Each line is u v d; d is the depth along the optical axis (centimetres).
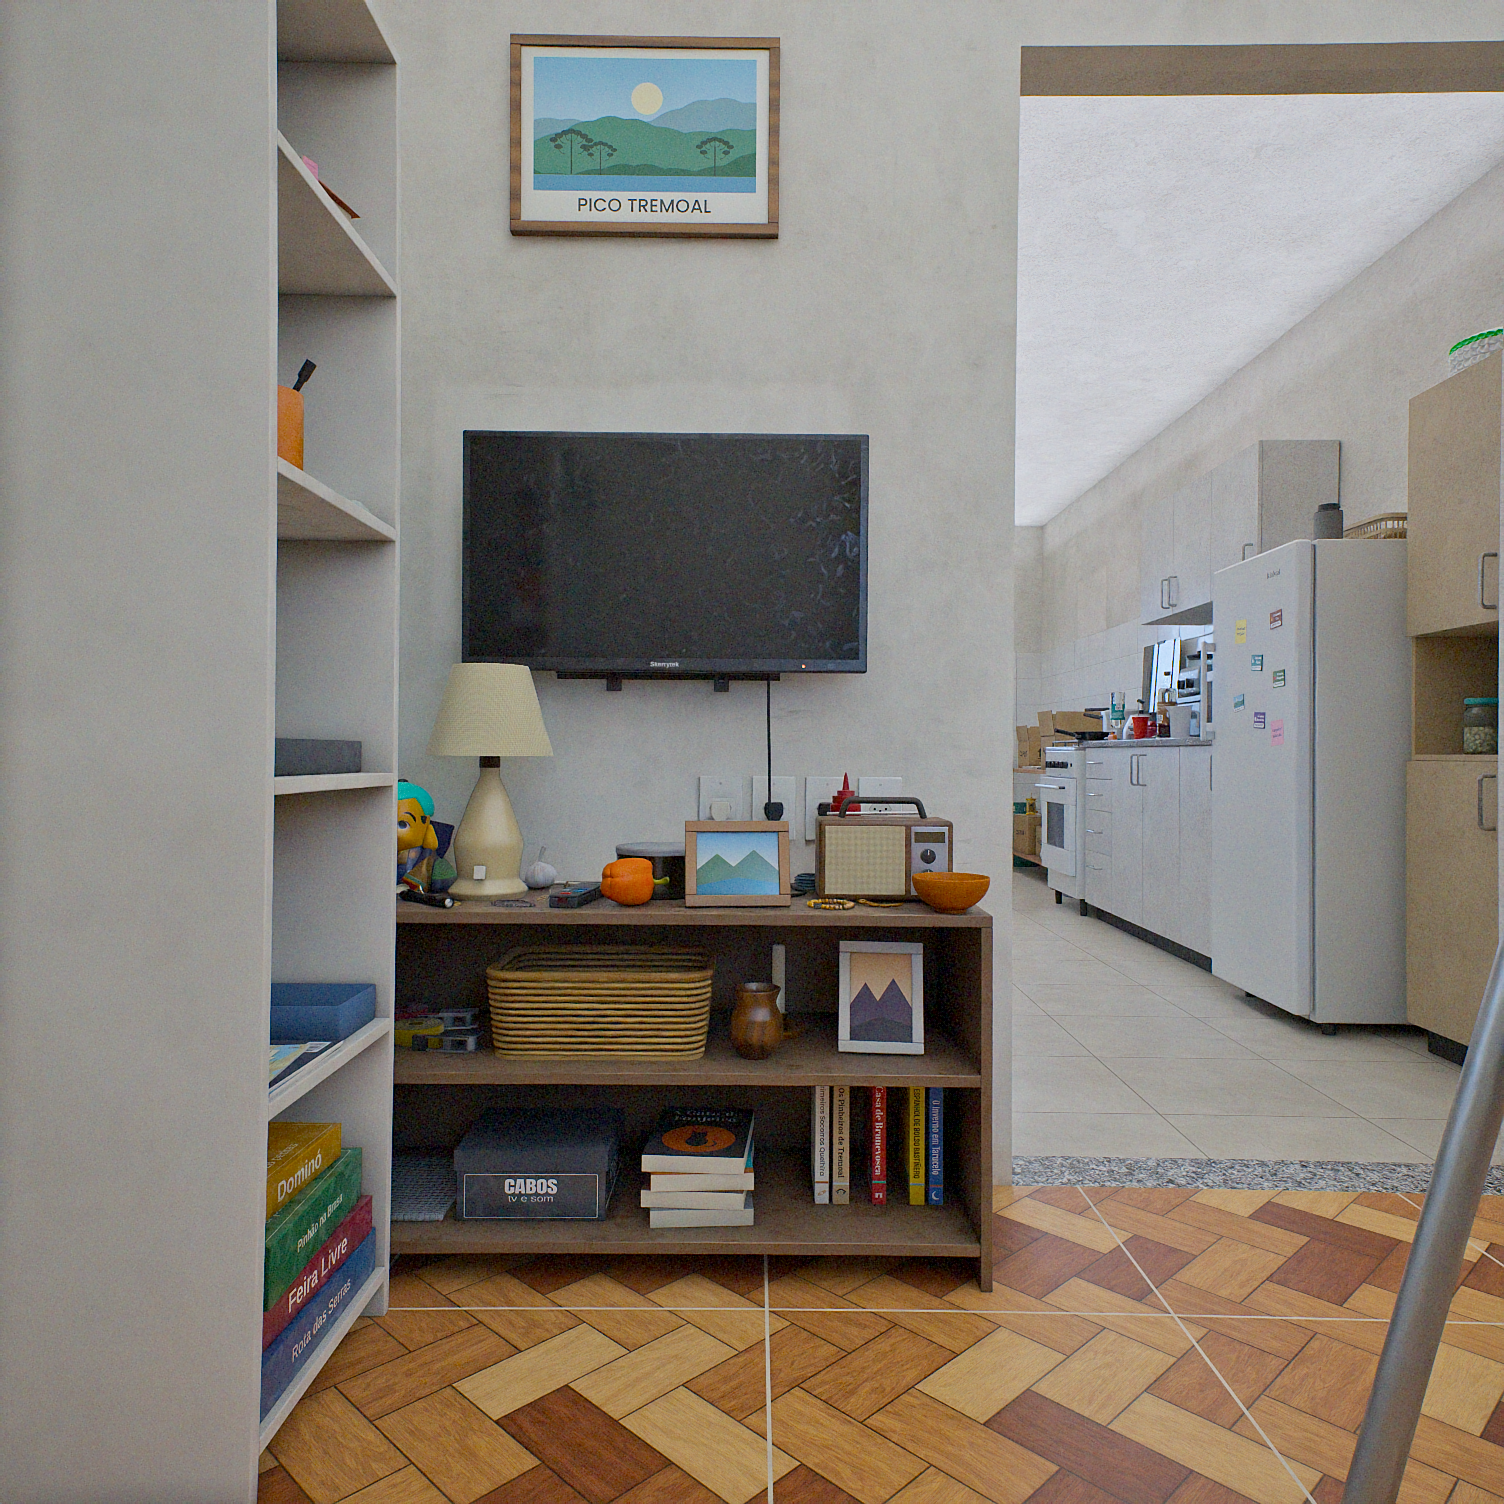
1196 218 352.9
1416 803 292.7
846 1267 167.4
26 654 113.9
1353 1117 241.2
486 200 201.4
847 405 201.2
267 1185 125.7
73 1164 113.4
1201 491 453.4
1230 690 351.7
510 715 171.5
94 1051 113.5
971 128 201.7
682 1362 141.3
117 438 114.1
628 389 201.1
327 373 153.7
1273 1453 125.2
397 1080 160.3
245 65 114.5
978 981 162.6
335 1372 139.2
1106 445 605.7
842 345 201.3
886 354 201.3
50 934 113.6
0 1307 113.2
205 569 114.0
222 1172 113.4
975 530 201.0
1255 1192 198.7
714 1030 185.2
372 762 153.2
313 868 153.0
